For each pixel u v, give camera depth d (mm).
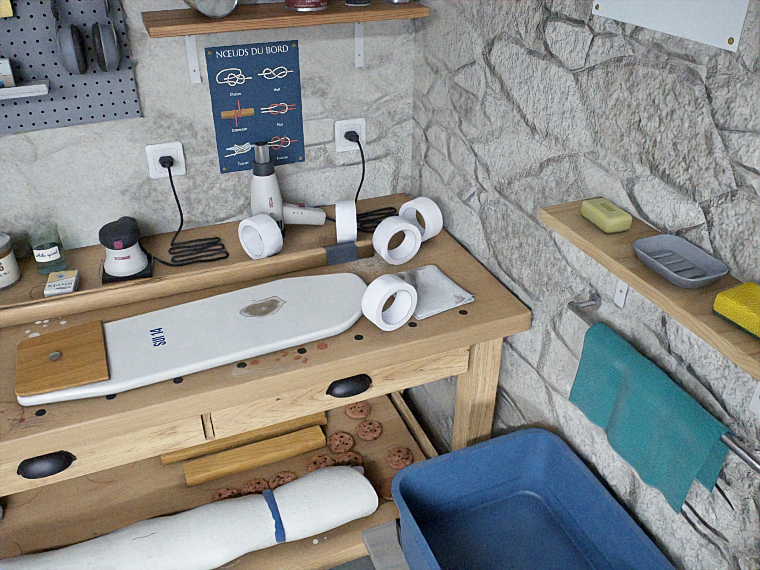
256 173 1590
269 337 1287
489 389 1544
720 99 878
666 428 1005
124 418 1140
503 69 1357
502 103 1387
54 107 1449
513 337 1543
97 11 1388
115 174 1597
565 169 1230
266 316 1349
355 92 1729
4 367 1239
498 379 1657
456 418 1641
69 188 1571
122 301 1417
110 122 1533
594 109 1120
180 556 1530
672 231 1008
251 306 1378
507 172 1424
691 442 960
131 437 1234
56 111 1454
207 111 1607
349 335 1330
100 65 1377
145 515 1732
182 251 1620
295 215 1691
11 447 1082
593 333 1131
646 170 1035
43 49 1384
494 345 1475
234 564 1608
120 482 1827
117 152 1573
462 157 1603
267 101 1648
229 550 1560
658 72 970
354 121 1756
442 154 1702
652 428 1041
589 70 1112
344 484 1690
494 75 1394
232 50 1554
